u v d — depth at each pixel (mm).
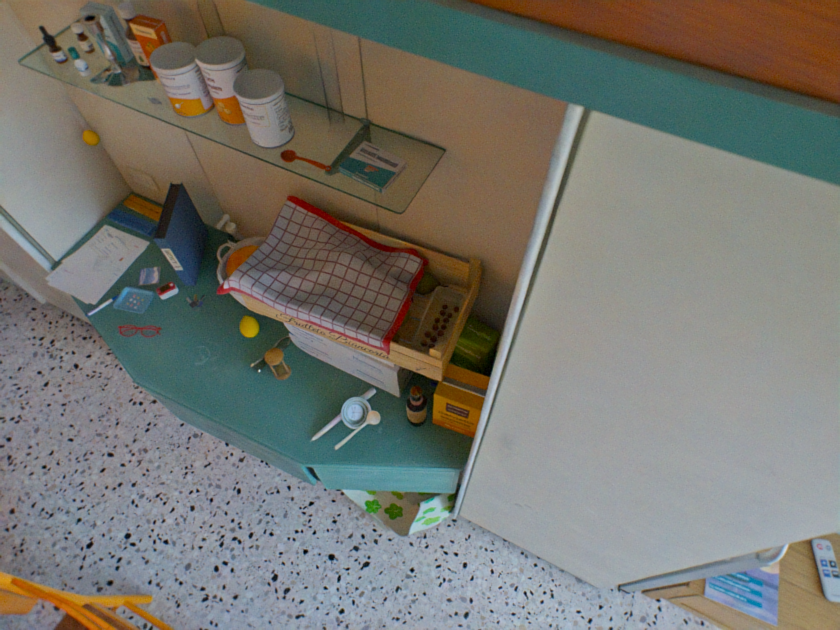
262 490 2218
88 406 2401
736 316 596
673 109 403
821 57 346
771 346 608
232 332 1825
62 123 1799
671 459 933
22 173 1744
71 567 2066
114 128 1815
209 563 2075
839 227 460
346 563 2079
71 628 1580
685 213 520
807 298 533
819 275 506
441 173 1250
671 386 760
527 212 1221
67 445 2309
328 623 1976
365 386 1727
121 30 1282
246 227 1946
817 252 488
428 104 1106
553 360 853
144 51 1211
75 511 2171
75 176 1916
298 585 2039
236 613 1990
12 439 2321
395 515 2119
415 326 1486
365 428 1654
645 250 581
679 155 475
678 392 763
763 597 1636
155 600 2010
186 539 2119
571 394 915
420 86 1079
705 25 362
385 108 1170
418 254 1474
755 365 645
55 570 2060
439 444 1630
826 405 643
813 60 350
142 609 1995
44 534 2126
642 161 497
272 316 1483
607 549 1550
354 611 1996
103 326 1832
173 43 1165
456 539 2128
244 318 1789
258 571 2062
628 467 1041
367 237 1525
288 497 2205
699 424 804
